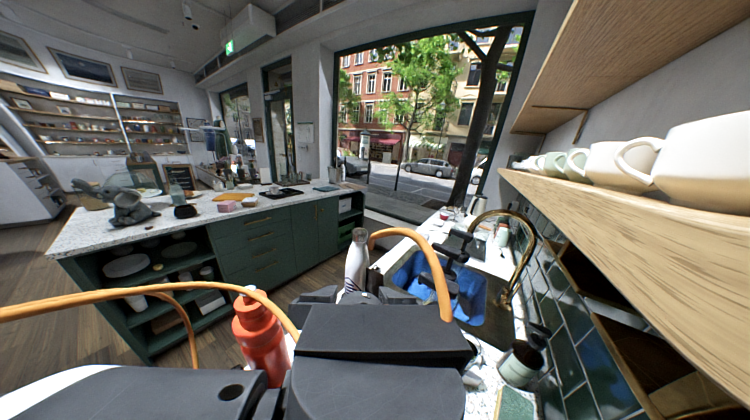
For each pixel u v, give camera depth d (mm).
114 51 3174
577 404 263
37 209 2105
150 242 1123
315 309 71
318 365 51
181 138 4789
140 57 3452
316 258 1982
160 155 4312
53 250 592
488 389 375
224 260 1181
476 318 649
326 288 247
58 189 2680
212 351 1118
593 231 77
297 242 1684
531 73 1196
